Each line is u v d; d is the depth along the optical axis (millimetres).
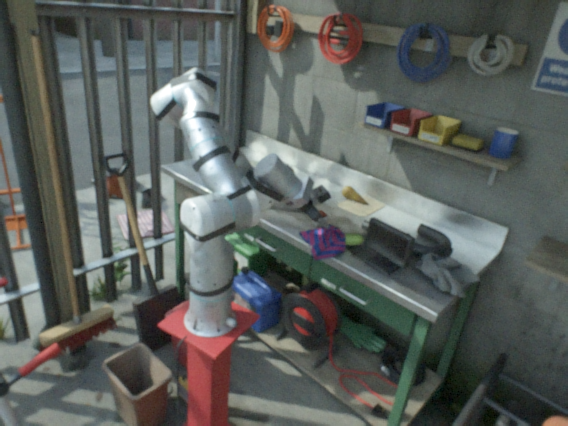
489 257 1671
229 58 2413
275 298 2148
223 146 1226
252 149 2556
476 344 1931
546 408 1791
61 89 1816
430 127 1739
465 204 1794
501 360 1579
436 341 2070
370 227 1541
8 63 1503
